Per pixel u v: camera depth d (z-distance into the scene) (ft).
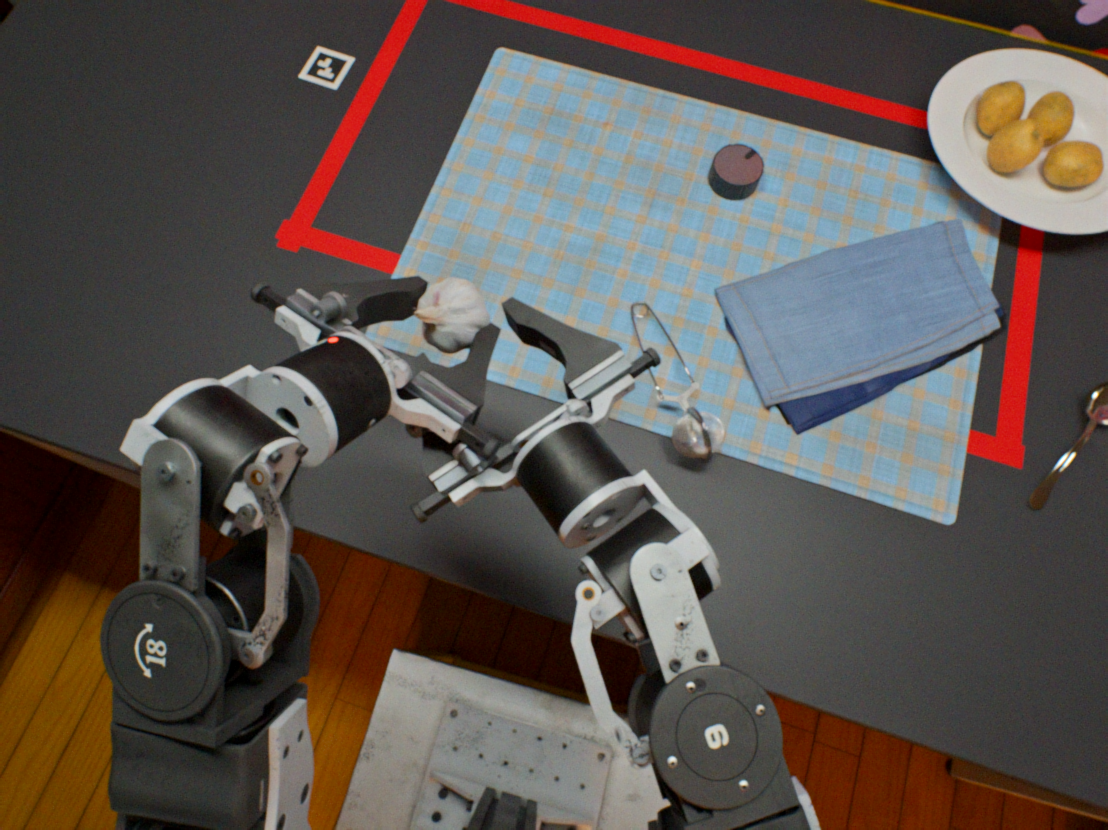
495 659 4.274
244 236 2.328
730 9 2.645
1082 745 1.848
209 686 1.002
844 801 4.036
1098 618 1.949
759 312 2.184
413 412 1.318
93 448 2.096
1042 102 2.335
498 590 1.969
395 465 2.082
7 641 4.299
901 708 1.875
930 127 2.317
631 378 1.449
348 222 2.346
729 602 1.960
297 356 1.227
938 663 1.911
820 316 2.179
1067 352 2.204
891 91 2.525
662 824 1.242
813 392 2.109
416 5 2.645
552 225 2.333
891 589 1.973
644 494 1.376
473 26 2.615
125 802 1.081
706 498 2.053
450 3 2.650
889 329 2.165
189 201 2.370
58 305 2.246
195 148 2.439
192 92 2.515
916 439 2.102
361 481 2.067
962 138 2.322
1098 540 2.018
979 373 2.180
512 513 2.038
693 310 2.236
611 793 2.655
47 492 3.983
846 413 2.127
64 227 2.337
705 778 1.085
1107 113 2.371
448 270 2.279
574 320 2.223
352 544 2.008
